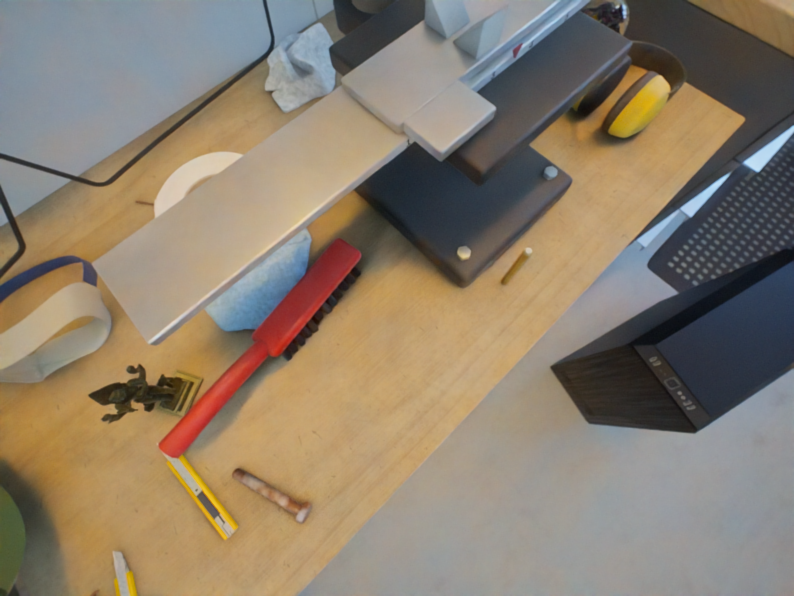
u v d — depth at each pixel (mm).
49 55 435
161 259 245
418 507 1086
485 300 462
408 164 486
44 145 495
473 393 425
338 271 414
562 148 535
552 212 501
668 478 1092
